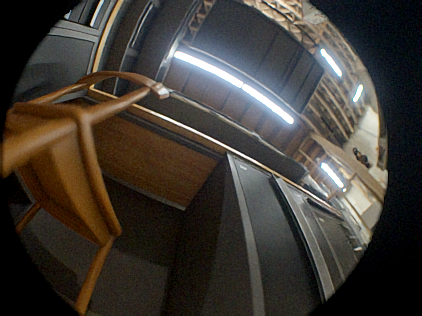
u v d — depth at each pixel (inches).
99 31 13.84
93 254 17.20
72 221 10.86
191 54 68.02
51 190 10.20
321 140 68.66
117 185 33.56
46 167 7.99
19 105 4.62
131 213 29.34
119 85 48.93
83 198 7.12
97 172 7.80
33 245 9.65
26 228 10.48
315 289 6.43
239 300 6.48
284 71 63.53
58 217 10.21
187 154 27.72
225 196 18.45
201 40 60.63
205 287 11.02
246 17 46.88
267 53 58.48
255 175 23.33
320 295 5.57
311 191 44.74
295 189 28.87
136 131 25.89
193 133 25.21
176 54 66.15
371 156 81.96
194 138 25.73
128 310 11.71
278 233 12.83
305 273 8.41
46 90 11.03
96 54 17.18
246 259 8.95
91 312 8.09
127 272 17.99
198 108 60.94
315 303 4.79
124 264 19.04
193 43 62.02
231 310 6.22
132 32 33.76
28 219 7.38
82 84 14.27
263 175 25.31
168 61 57.62
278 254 10.09
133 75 14.20
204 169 29.32
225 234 13.87
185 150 27.28
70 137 5.26
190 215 29.85
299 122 82.10
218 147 26.27
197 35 58.97
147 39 44.67
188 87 85.09
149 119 24.37
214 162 28.17
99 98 22.31
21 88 6.19
